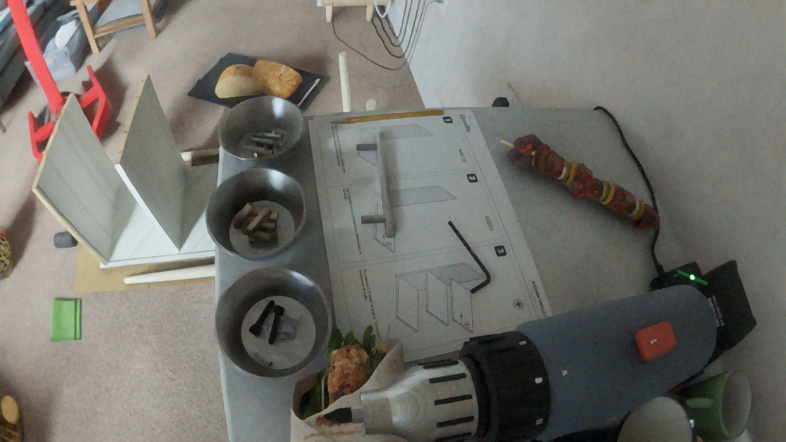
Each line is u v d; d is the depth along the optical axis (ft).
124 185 3.721
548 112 1.741
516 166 1.513
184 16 5.772
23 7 2.206
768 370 0.916
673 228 1.589
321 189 1.318
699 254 1.421
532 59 2.625
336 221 1.261
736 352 1.141
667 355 0.421
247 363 0.927
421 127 1.540
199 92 4.586
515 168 1.506
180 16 5.769
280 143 1.353
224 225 1.160
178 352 3.004
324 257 1.195
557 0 2.166
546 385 0.397
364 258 1.207
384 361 0.861
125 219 3.510
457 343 1.101
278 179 1.197
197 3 6.055
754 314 1.059
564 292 1.242
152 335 3.028
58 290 2.980
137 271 3.301
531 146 1.422
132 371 2.798
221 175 1.300
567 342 0.427
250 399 0.933
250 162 1.228
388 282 1.176
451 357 1.082
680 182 1.514
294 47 5.447
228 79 4.340
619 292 1.270
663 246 1.421
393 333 1.093
